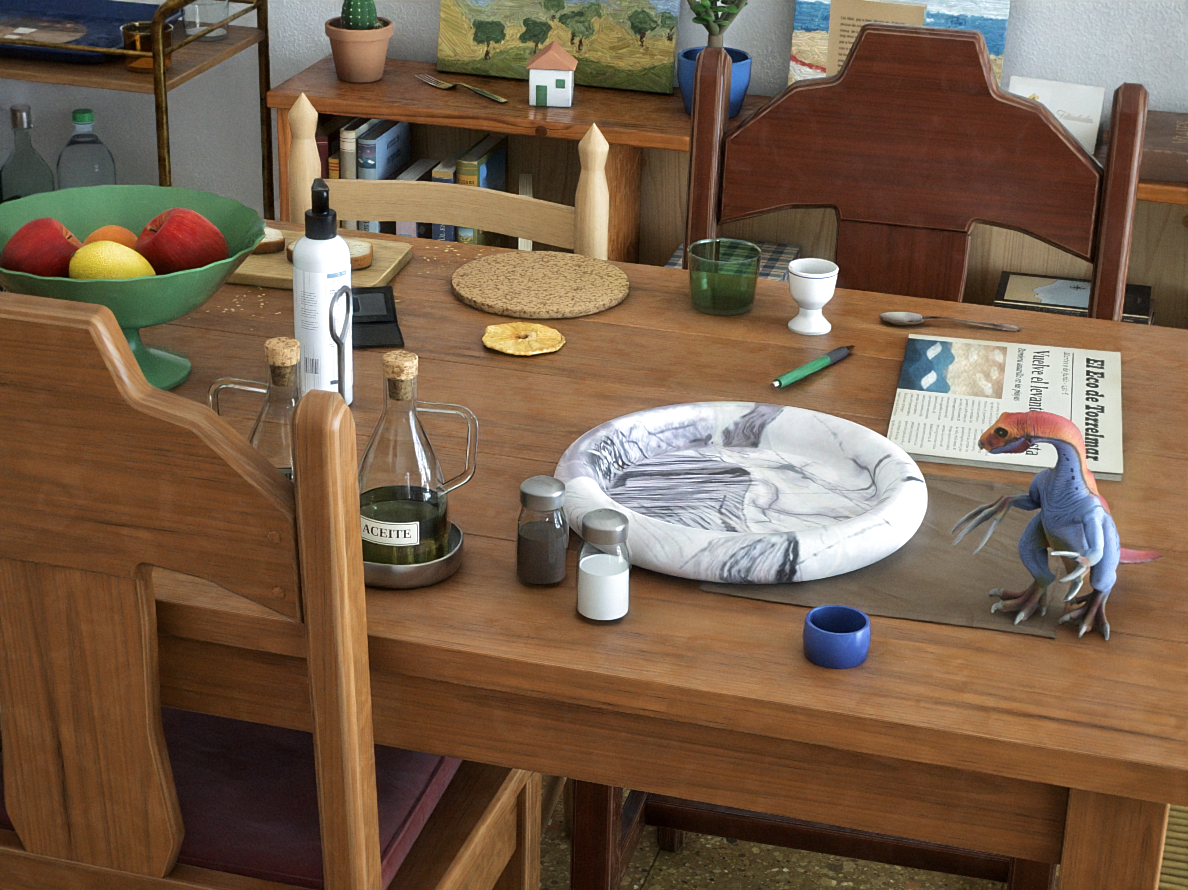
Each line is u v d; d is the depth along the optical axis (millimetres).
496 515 1868
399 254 2402
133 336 2102
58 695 1737
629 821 2485
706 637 1688
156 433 1589
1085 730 1581
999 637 1700
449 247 2469
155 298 1991
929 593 1758
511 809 2117
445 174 3377
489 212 2534
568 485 1835
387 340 2203
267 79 3560
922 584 1771
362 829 1702
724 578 1746
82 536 1651
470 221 2546
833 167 2429
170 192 2187
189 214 2070
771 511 1859
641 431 1952
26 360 1591
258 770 2001
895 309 2329
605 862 2322
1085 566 1587
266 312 2276
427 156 3589
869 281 2461
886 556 1813
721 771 1711
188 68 3309
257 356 2170
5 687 1748
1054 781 1570
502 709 1744
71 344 1574
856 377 2159
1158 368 2200
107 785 1766
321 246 1994
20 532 1665
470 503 1887
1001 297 3244
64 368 1585
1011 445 1598
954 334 2269
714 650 1671
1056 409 2085
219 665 1803
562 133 3251
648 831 2812
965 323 2298
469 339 2224
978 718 1592
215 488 1597
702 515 1850
